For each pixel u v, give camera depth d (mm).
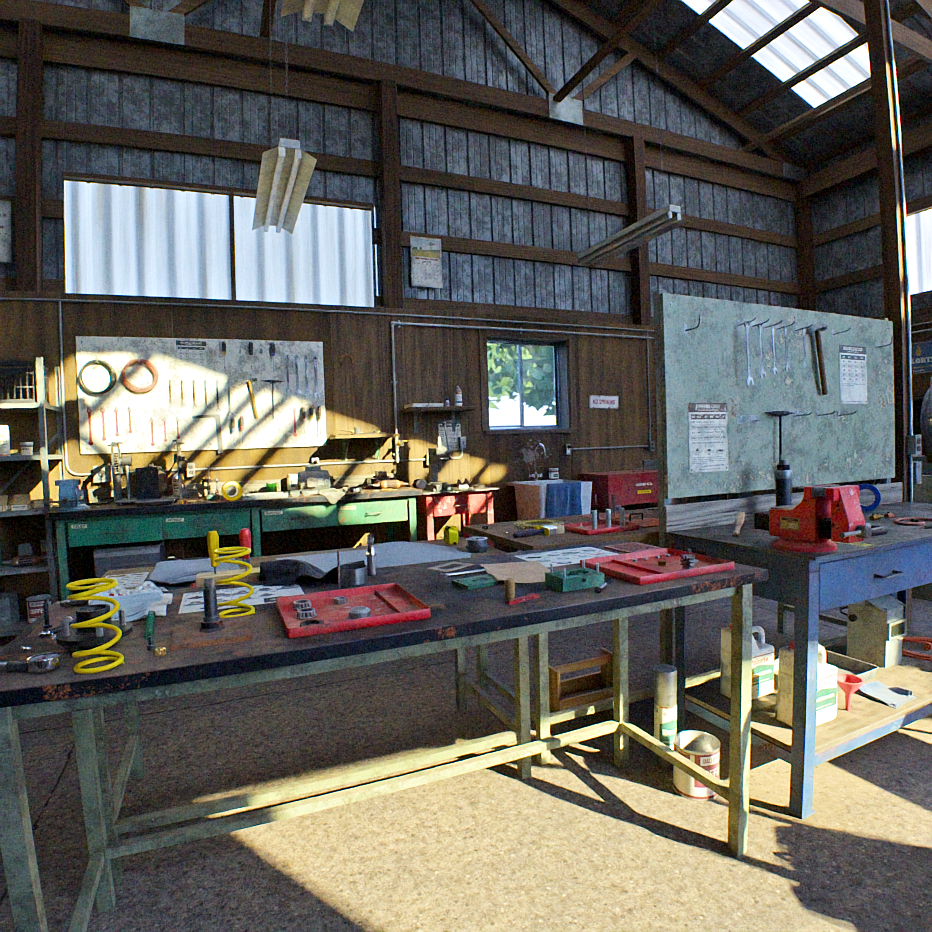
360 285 5082
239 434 4517
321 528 4813
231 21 4574
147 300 4246
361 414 4923
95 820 1426
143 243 4387
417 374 5112
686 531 2208
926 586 3961
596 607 1331
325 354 4790
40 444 3615
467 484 5144
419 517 5153
